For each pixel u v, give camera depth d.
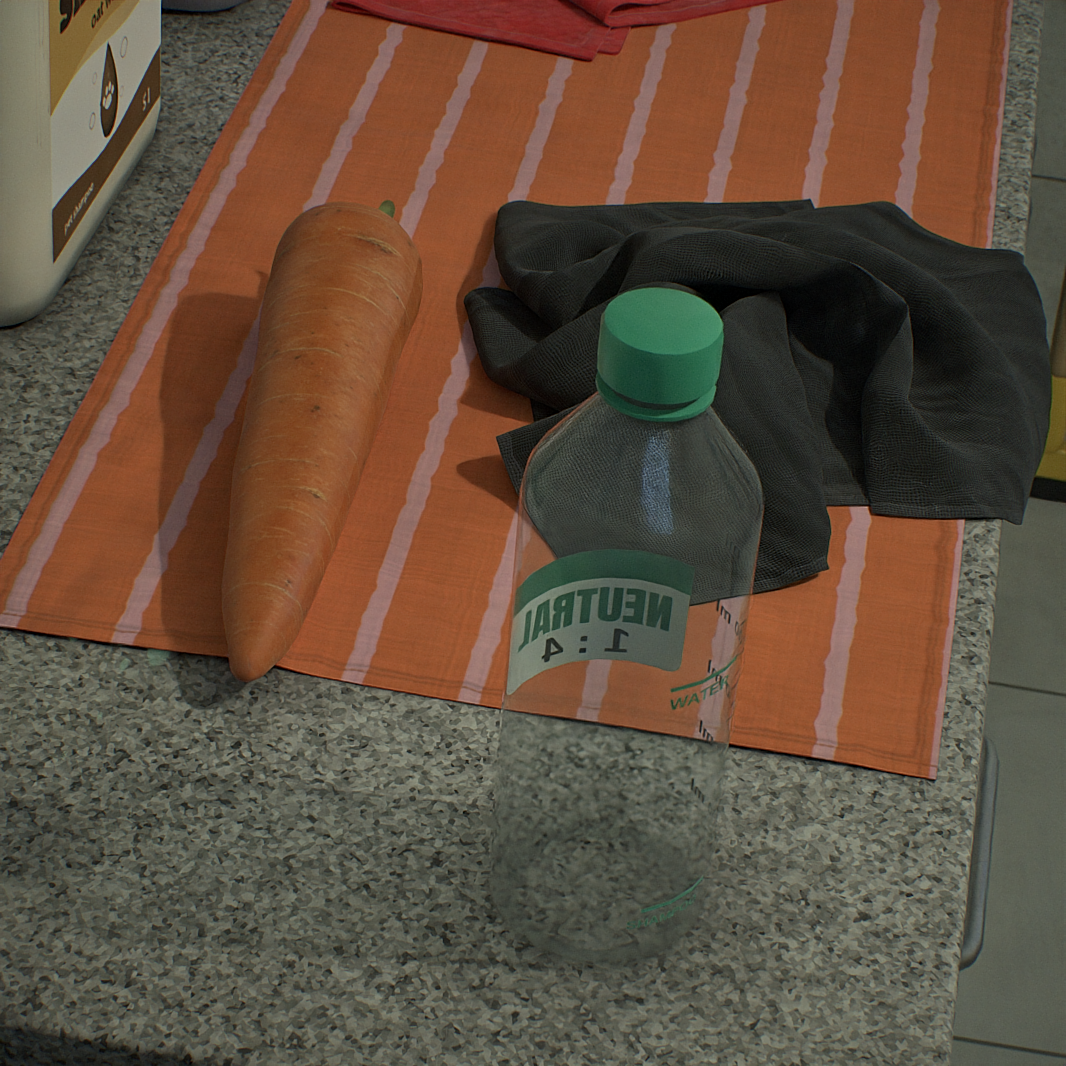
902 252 1.299
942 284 1.237
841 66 1.431
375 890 0.989
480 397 1.203
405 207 1.306
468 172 1.332
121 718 1.045
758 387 1.167
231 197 1.304
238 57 1.401
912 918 0.995
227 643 1.053
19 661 1.064
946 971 0.977
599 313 1.181
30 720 1.041
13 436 1.165
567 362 1.177
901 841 1.023
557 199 1.321
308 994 0.951
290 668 1.069
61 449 1.158
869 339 1.216
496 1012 0.951
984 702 1.084
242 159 1.329
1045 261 2.783
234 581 1.060
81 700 1.051
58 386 1.192
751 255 1.204
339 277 1.158
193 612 1.088
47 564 1.103
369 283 1.160
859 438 1.197
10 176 1.170
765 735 1.057
